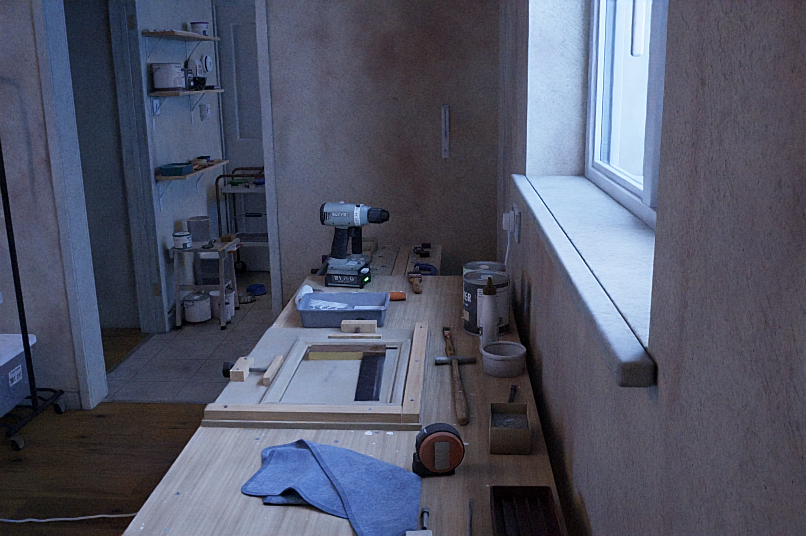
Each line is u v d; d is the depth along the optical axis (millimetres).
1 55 3085
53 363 3410
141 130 4177
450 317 1893
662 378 639
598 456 923
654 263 666
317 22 2967
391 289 2150
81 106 4261
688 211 568
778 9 405
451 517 1037
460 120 3020
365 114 3041
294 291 3244
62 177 3179
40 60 3061
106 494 2727
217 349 4183
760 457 432
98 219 4417
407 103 3018
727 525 483
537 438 1257
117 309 4547
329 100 3037
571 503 1133
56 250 3276
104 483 2802
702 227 536
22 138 3164
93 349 3457
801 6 378
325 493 1085
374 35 2964
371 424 1296
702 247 536
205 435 1290
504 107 2631
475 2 2907
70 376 3419
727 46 483
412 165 3077
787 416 396
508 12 2419
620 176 1488
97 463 2951
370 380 1469
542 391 1512
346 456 1161
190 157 4923
